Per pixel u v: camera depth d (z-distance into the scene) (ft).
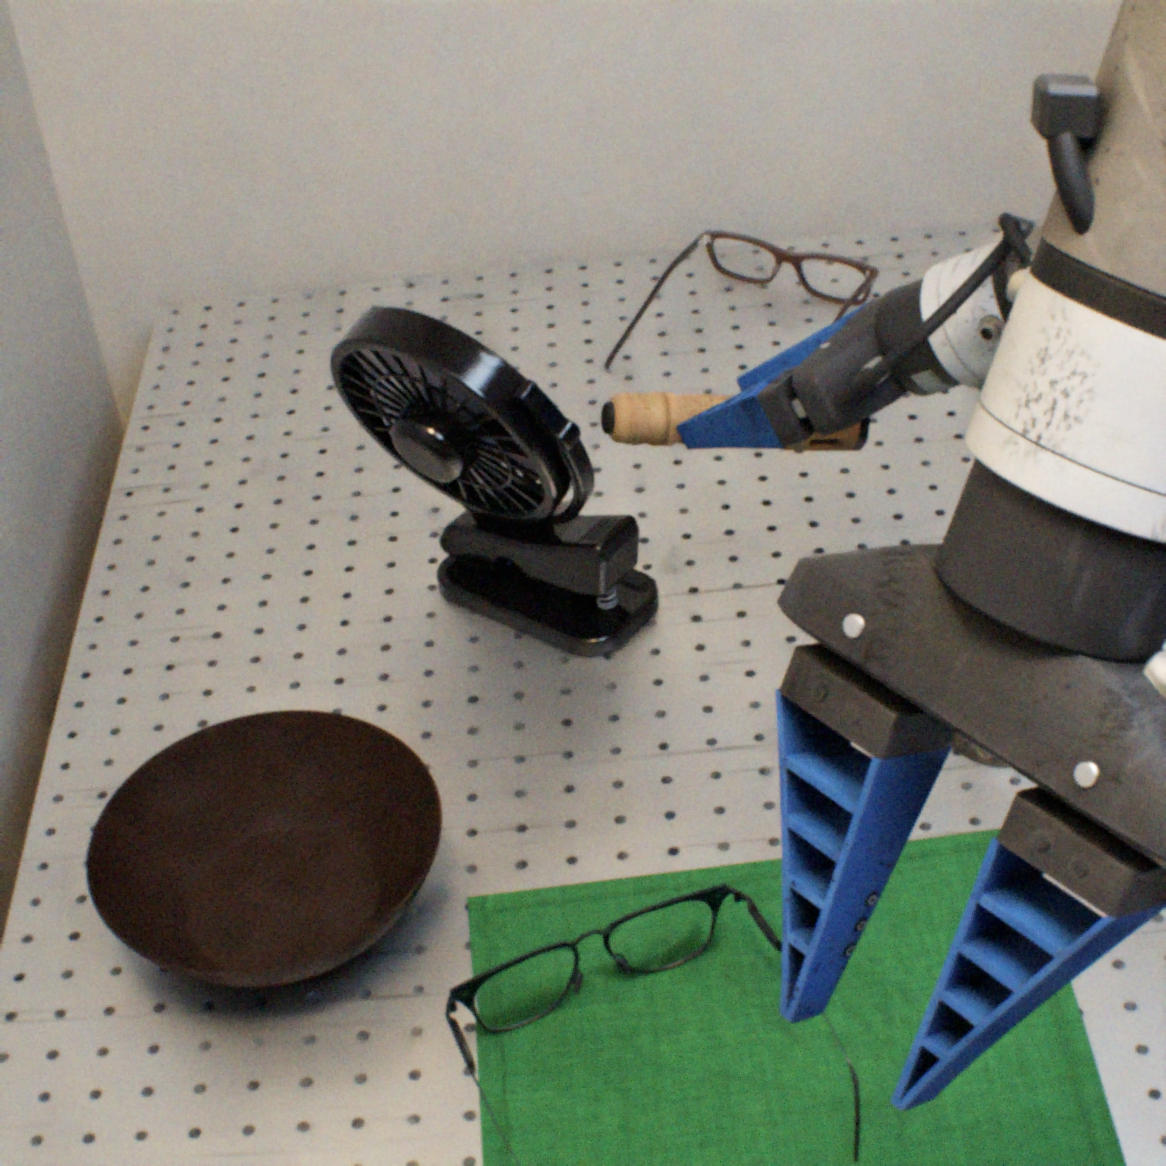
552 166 4.755
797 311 4.478
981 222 4.886
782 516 3.898
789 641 3.632
